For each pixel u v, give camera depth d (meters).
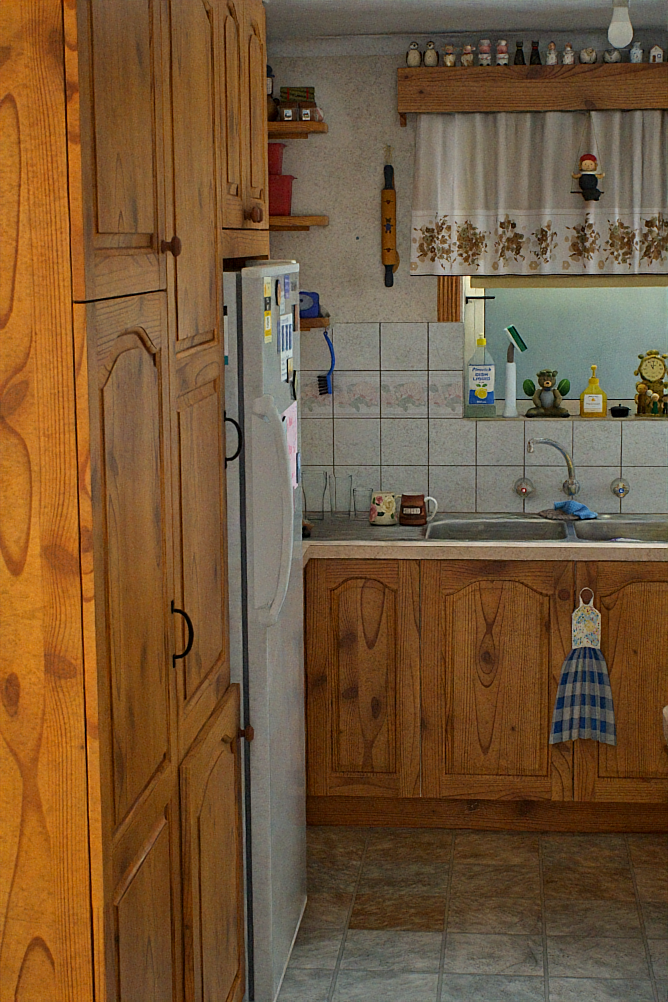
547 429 5.672
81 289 2.498
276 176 5.509
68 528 2.551
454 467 5.721
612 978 4.256
